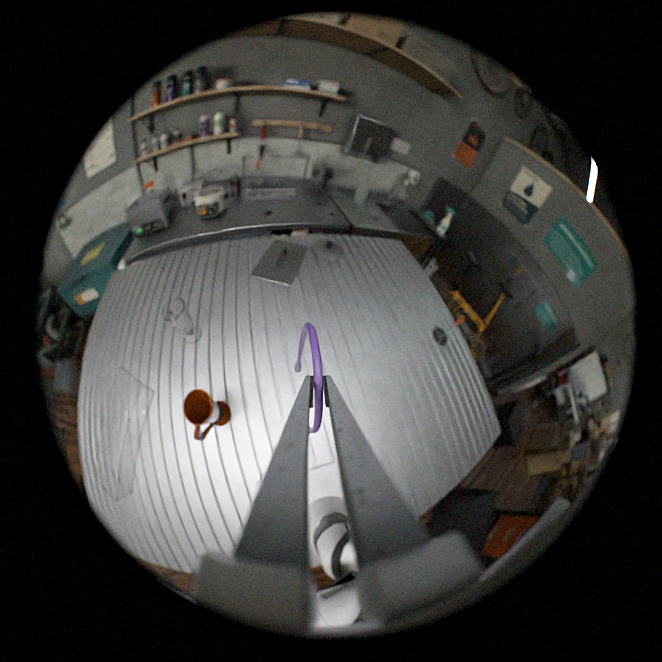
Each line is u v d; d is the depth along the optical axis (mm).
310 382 106
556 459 790
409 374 632
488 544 449
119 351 355
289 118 705
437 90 486
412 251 1432
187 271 608
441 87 422
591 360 1277
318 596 57
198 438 262
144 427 295
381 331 690
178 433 337
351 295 746
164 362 417
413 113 761
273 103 571
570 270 705
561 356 682
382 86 557
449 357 715
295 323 631
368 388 562
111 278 454
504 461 1283
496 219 1378
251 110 563
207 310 552
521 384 1388
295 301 664
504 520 583
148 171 513
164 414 345
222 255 697
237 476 337
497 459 1293
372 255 940
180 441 328
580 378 1561
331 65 389
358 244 964
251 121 634
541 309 1112
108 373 299
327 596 56
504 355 1619
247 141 749
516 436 1158
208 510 251
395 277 890
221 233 771
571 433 807
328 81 462
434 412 565
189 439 342
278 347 559
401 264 972
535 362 1005
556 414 1986
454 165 1234
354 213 1183
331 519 247
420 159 1176
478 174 1325
